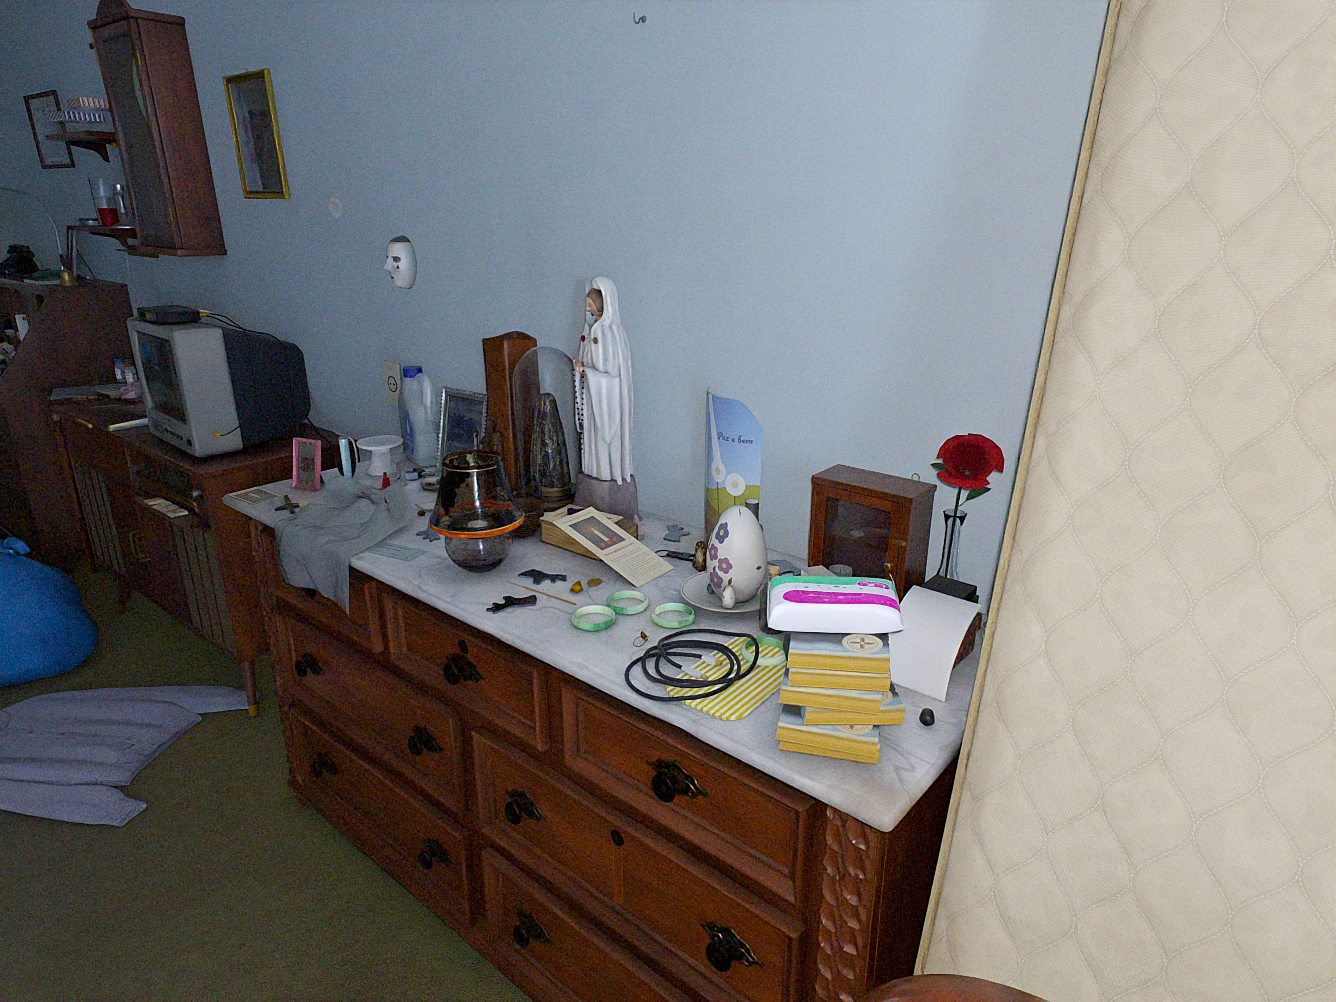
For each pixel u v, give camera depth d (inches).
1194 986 32.32
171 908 71.43
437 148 75.98
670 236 61.36
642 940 50.37
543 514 63.85
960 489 47.92
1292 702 30.82
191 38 99.76
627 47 59.69
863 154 50.46
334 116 85.12
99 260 137.87
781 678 44.48
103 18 99.51
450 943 67.69
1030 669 36.03
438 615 56.85
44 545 131.82
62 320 127.36
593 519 60.63
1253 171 31.12
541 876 57.34
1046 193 44.59
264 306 105.32
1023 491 36.90
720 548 51.22
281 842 78.41
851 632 38.80
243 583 91.26
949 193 47.78
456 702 59.06
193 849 77.76
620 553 57.94
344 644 68.14
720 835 43.83
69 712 96.55
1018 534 37.02
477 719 57.75
